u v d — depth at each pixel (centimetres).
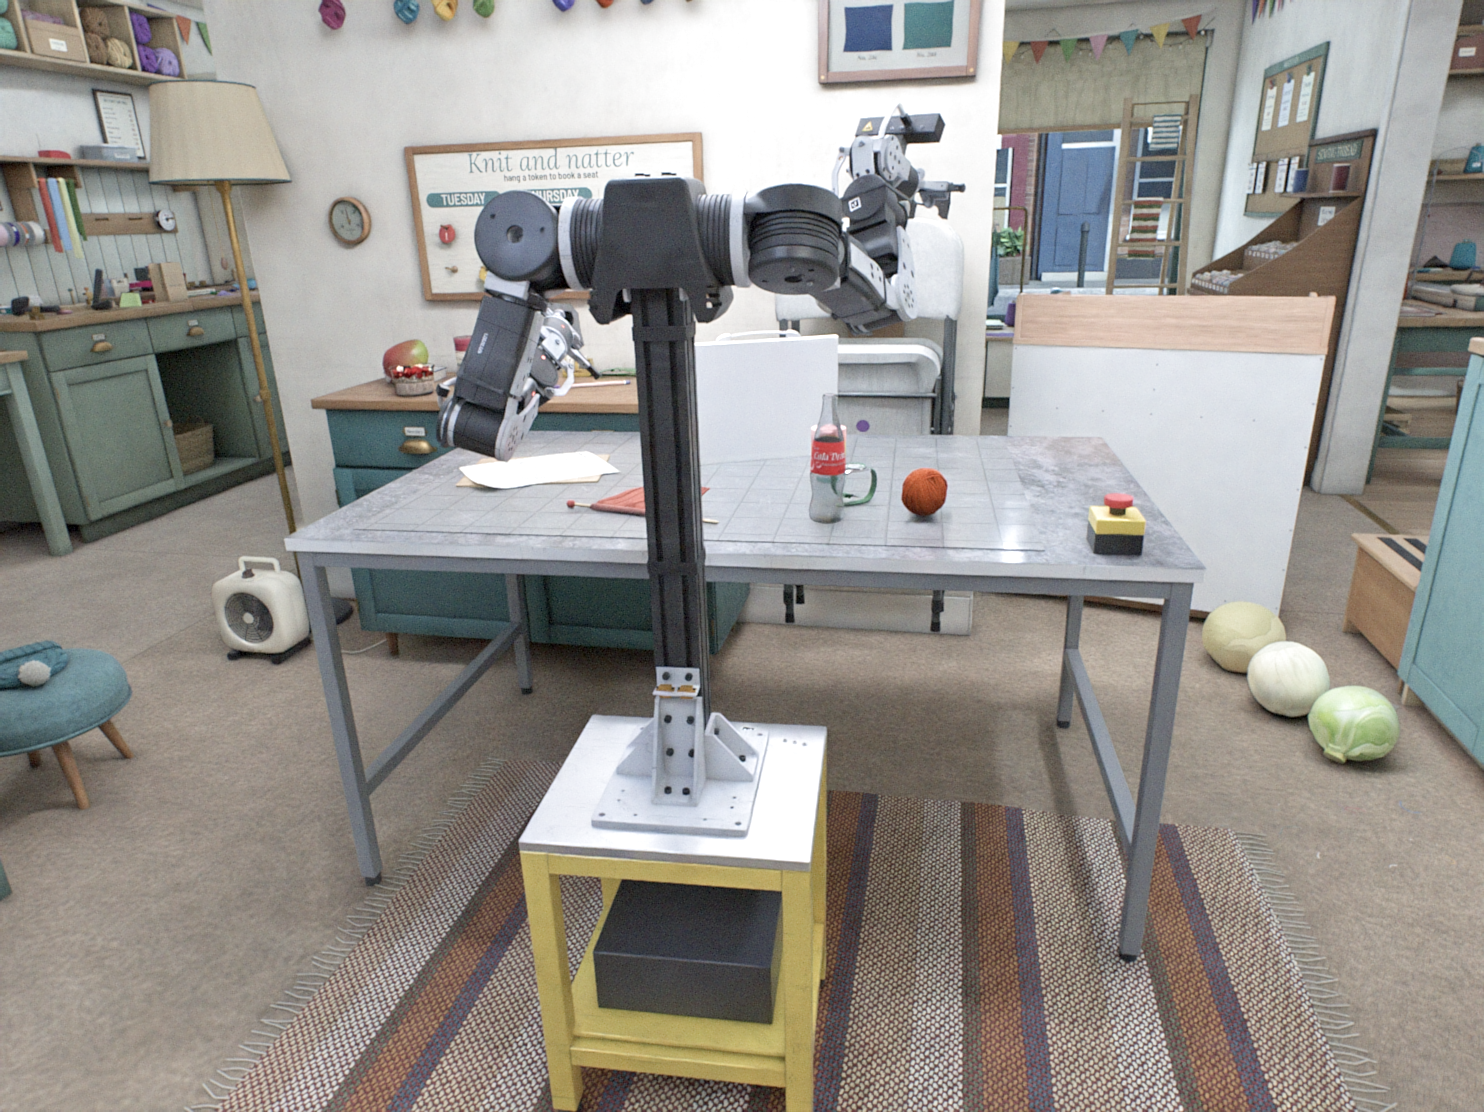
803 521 157.9
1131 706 239.9
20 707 198.1
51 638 300.8
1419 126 355.4
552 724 240.1
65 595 336.3
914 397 233.4
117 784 219.9
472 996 155.7
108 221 455.5
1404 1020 146.4
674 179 99.7
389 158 271.2
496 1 250.6
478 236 105.7
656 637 121.4
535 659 275.9
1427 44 346.5
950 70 231.1
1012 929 166.5
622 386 252.6
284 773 222.2
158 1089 141.3
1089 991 152.9
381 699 255.5
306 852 193.8
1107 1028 146.0
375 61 262.7
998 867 182.3
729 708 245.1
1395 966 156.6
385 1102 137.5
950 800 204.2
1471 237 565.4
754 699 249.3
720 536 151.9
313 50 265.3
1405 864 180.4
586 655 277.4
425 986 158.1
